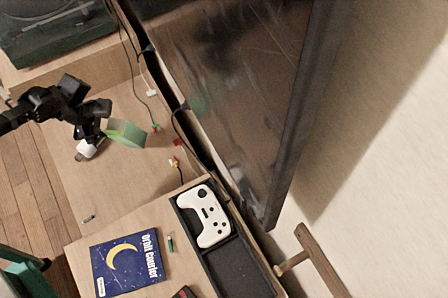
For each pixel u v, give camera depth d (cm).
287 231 86.3
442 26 24.6
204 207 100.8
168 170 131.4
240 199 110.9
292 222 79.0
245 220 131.9
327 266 67.9
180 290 93.8
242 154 51.0
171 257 99.3
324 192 55.7
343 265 62.6
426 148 31.3
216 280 95.5
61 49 124.8
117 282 95.5
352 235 53.5
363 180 43.4
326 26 20.8
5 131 90.3
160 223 103.2
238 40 32.8
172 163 131.3
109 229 102.7
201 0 37.0
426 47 26.5
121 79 145.9
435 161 31.0
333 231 59.6
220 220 99.2
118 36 131.6
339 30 21.7
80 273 97.9
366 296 59.5
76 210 125.8
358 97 36.8
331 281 67.8
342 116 41.1
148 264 97.2
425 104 29.1
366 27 31.2
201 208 100.4
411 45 27.7
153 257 98.0
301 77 25.5
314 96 27.4
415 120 31.0
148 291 95.8
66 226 176.4
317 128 48.1
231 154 57.5
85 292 95.9
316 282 83.5
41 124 140.0
